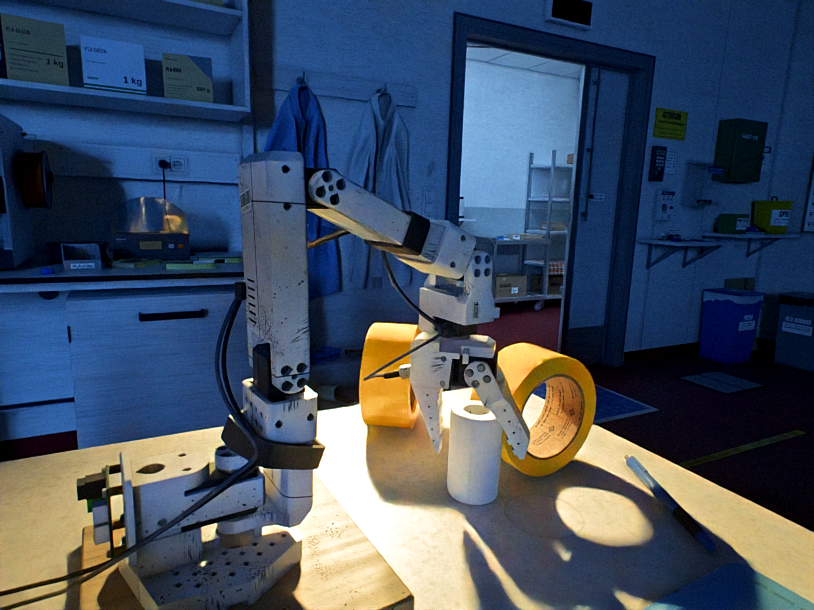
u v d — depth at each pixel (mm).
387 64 2759
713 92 3941
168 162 2297
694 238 4135
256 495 330
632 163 3699
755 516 437
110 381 1755
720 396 3394
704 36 3794
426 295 431
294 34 2525
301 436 330
